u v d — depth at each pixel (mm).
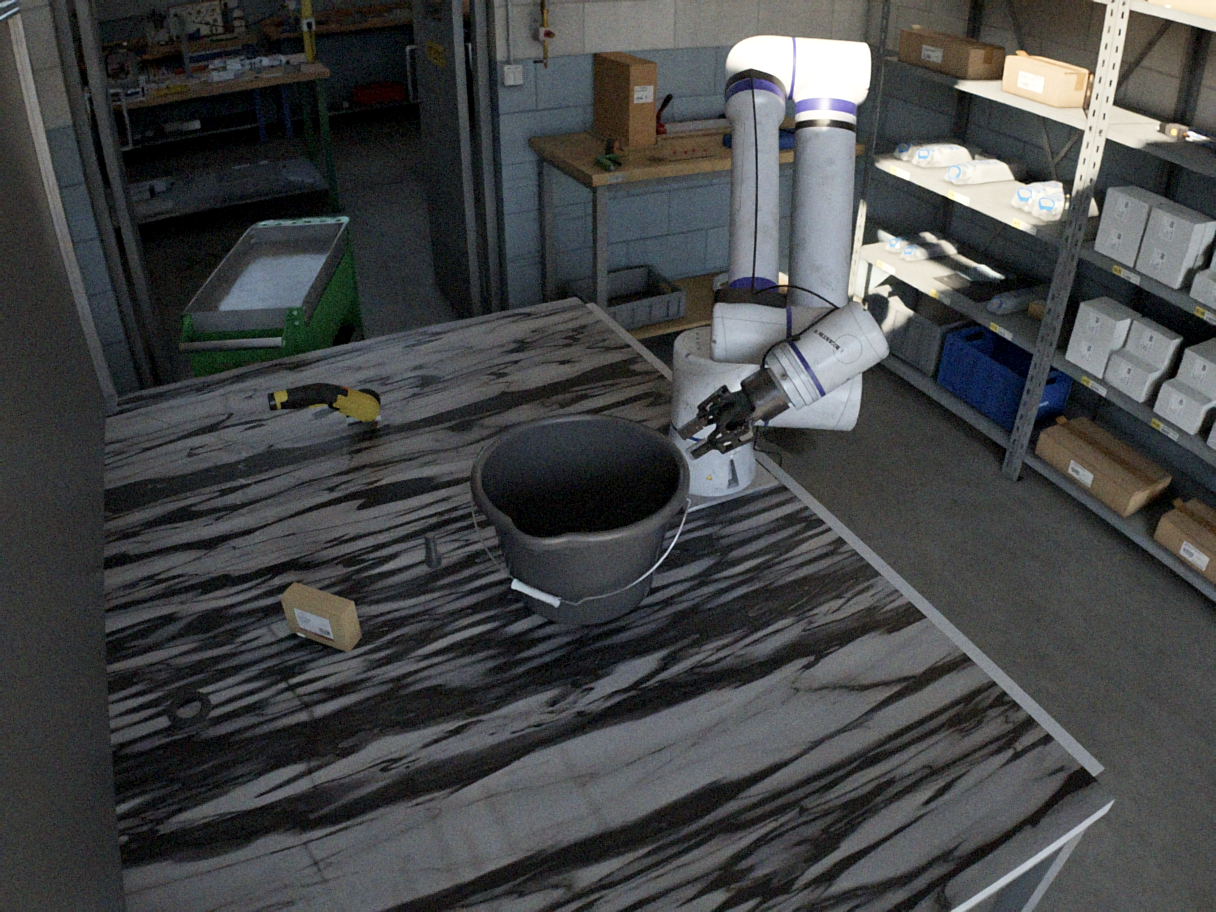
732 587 1544
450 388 2115
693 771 1223
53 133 2560
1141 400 2498
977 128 3342
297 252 2817
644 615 1486
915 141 3240
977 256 3464
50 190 1754
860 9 3672
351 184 5864
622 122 3165
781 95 1563
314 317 2472
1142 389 2480
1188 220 2199
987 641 2378
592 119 3418
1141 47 2567
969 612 2476
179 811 1137
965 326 3499
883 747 1252
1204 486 2786
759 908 1044
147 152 6932
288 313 2302
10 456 1099
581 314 2458
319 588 1530
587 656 1408
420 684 1353
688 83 3515
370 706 1314
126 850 1077
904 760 1230
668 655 1410
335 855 1098
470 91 7645
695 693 1344
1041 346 2765
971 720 1287
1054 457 2864
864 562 1597
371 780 1201
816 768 1224
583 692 1346
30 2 2320
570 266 3723
